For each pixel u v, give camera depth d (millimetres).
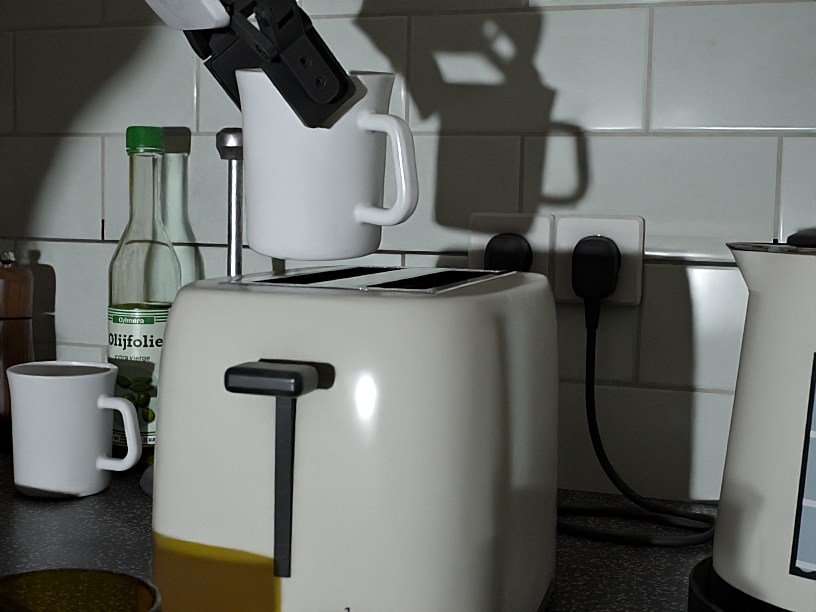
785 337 543
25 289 971
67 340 1030
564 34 857
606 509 805
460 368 442
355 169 551
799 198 810
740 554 557
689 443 849
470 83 885
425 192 904
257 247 567
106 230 1007
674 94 833
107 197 1004
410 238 911
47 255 1030
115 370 838
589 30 851
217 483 455
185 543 463
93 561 676
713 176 829
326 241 554
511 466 486
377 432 435
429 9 891
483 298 466
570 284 861
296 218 550
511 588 493
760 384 557
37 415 805
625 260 846
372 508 436
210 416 456
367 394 436
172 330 471
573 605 620
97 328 1018
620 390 864
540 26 863
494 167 883
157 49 976
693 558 710
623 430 865
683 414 849
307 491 443
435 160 899
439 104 895
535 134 872
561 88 861
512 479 488
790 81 806
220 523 456
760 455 551
